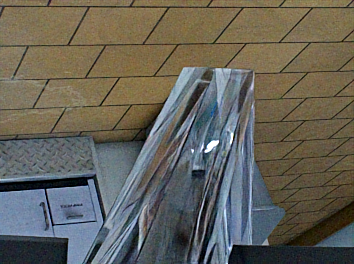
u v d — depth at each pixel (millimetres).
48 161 3010
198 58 2706
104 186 3120
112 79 2725
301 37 2712
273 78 2960
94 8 2311
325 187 4308
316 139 3622
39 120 2904
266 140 3515
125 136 3182
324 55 2868
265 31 2626
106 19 2376
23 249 70
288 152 3706
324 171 4059
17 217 2907
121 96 2855
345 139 3694
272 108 3209
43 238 72
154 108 2998
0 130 2917
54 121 2935
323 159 3889
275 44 2721
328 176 4145
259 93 3056
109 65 2633
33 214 2930
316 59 2885
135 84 2791
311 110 3305
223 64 2781
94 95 2807
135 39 2513
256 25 2579
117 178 3151
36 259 69
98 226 2987
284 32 2657
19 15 2271
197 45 2624
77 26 2381
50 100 2778
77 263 2905
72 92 2755
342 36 2763
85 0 2265
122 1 2306
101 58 2581
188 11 2423
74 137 3082
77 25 2376
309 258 72
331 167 4022
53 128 2987
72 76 2652
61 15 2311
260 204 2851
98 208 3016
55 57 2520
